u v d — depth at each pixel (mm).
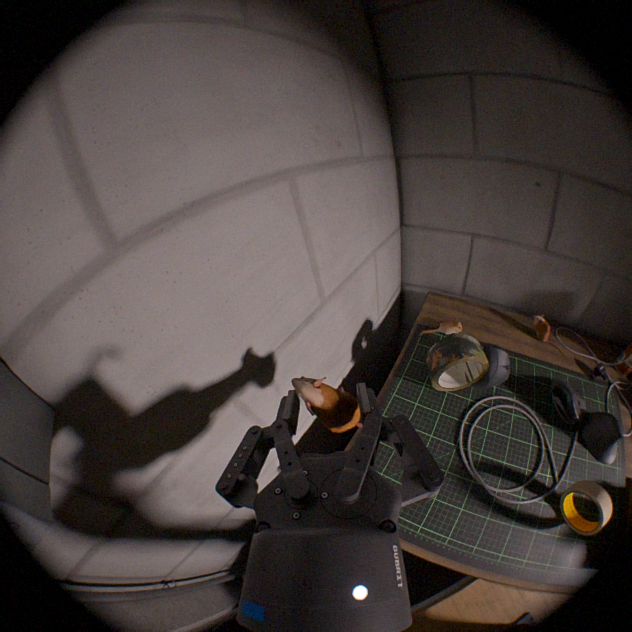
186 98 97
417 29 160
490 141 272
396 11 138
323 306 347
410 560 539
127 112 69
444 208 448
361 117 282
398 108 335
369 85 268
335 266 342
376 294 520
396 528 68
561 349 327
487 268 468
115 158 81
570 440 189
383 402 386
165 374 162
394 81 288
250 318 232
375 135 334
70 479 76
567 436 197
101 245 97
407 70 252
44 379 70
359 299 446
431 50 189
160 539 154
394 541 57
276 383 297
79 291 90
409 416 351
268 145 178
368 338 556
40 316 67
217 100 117
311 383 166
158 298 145
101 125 60
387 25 177
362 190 348
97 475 101
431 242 533
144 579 112
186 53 70
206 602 181
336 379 467
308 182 242
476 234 437
